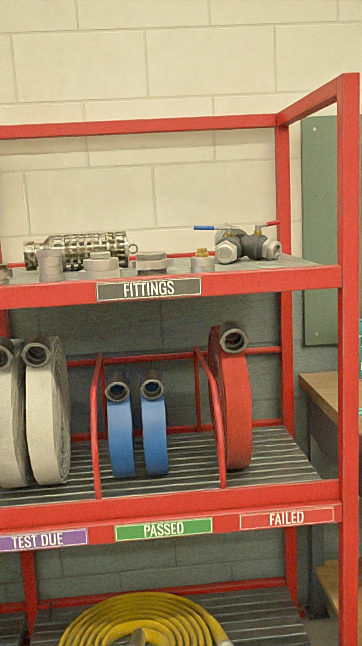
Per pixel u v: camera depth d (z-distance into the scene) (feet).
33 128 6.147
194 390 6.994
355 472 4.966
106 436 6.746
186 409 7.028
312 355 7.028
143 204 6.563
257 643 6.384
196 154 6.511
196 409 6.785
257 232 5.716
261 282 4.628
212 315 6.848
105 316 6.755
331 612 7.440
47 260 4.899
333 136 6.518
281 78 6.436
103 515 4.947
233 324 5.378
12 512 4.881
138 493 5.470
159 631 6.509
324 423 6.381
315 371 7.066
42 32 6.171
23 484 5.444
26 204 6.468
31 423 5.098
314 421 6.746
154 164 6.496
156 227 6.619
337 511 5.033
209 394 6.477
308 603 7.623
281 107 6.490
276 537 7.420
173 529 4.939
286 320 6.723
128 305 6.753
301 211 6.711
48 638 6.626
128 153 6.454
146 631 6.472
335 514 5.036
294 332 6.960
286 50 6.388
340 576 5.211
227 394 5.219
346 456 4.934
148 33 6.251
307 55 6.413
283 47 6.380
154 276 4.595
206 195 6.598
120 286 4.543
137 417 7.000
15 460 5.165
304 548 7.477
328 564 7.289
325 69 6.454
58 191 6.469
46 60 6.222
